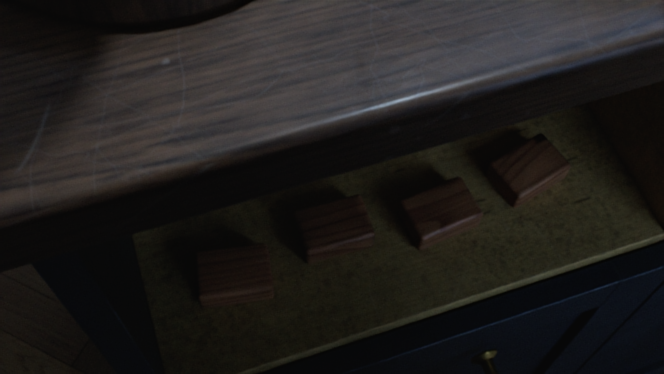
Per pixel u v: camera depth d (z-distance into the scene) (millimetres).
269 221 563
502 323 545
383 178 582
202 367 510
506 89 243
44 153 224
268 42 245
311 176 248
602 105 598
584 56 246
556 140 601
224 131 229
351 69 241
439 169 587
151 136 228
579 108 616
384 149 249
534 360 727
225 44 245
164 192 227
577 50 246
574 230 564
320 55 243
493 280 544
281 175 241
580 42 247
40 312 1145
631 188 581
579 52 246
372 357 526
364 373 535
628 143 578
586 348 719
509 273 546
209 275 520
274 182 243
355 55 243
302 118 232
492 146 598
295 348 518
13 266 234
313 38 246
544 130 605
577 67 247
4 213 215
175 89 236
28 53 242
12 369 1103
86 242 236
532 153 571
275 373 520
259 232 559
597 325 652
